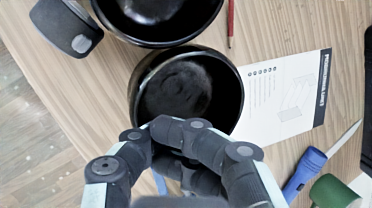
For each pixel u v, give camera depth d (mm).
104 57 272
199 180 167
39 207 1167
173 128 169
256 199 105
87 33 200
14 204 1112
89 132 302
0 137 966
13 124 967
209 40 304
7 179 1050
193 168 173
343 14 356
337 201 446
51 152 1076
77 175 1166
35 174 1090
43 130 1024
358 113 471
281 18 324
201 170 171
